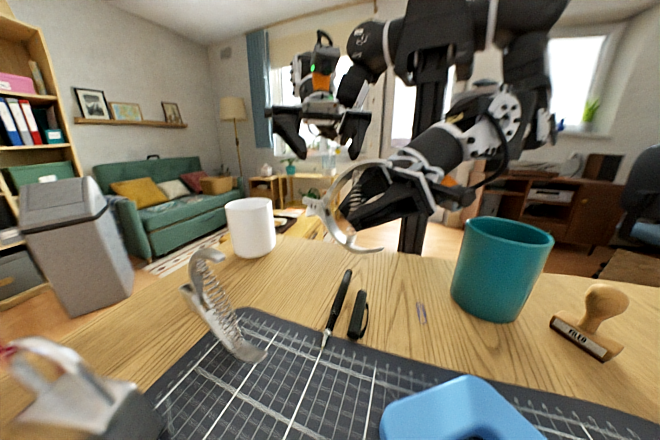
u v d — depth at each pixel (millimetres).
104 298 1084
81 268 979
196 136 2692
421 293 244
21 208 794
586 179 1488
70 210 911
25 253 1098
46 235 847
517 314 185
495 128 172
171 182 2172
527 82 275
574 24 1405
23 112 1015
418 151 193
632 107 1344
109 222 1182
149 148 2131
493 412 107
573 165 1654
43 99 1105
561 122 1625
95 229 992
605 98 1476
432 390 123
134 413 91
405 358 163
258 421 122
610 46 1370
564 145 1635
